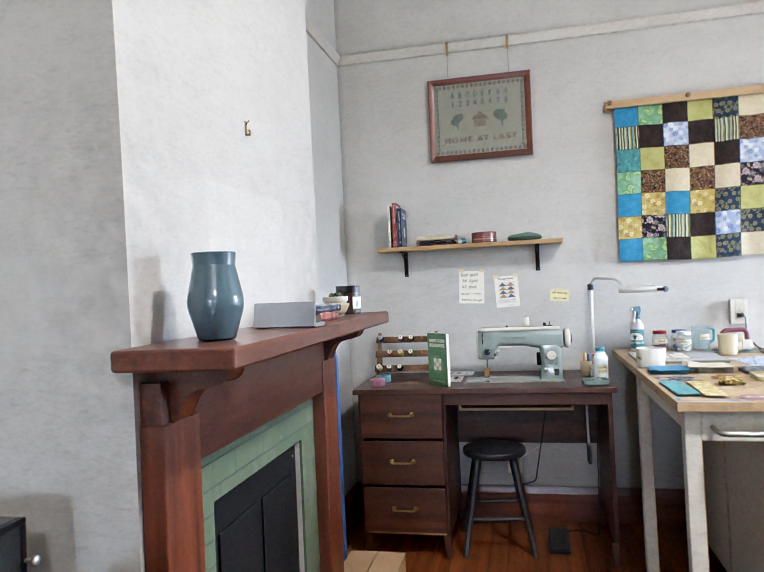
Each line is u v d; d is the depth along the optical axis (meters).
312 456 1.903
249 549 1.497
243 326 1.499
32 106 1.105
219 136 1.423
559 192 3.368
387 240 3.556
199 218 1.319
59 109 1.095
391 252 3.457
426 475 2.971
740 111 3.159
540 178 3.386
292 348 1.213
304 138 1.983
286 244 1.792
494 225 3.438
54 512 1.109
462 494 3.476
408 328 3.541
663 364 2.591
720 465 2.623
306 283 1.941
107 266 1.082
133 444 1.078
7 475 1.126
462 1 3.453
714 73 3.212
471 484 3.031
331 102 3.456
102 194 1.082
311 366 1.828
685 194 3.214
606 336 3.333
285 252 1.782
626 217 3.267
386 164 3.550
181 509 1.120
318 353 1.894
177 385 1.104
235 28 1.532
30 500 1.118
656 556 2.735
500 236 3.432
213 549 1.302
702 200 3.202
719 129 3.179
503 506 3.433
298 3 1.987
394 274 3.551
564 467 3.386
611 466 2.827
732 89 3.152
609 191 3.318
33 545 1.118
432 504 2.968
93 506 1.094
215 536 1.355
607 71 3.312
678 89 3.246
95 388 1.090
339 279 3.454
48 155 1.100
